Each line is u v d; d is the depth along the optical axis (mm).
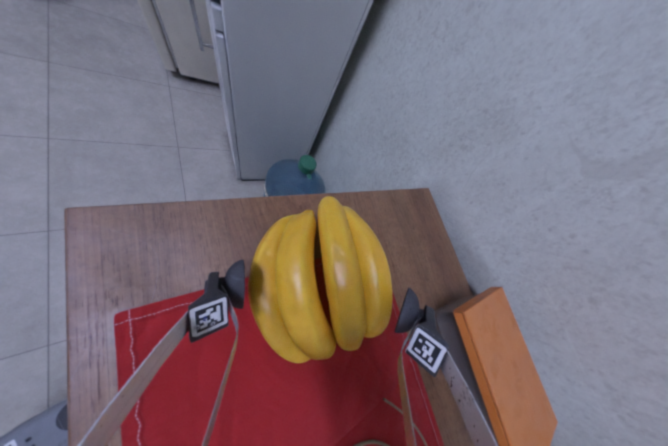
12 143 607
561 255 263
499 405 207
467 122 334
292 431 161
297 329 129
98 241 140
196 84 975
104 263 138
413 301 129
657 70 184
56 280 567
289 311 128
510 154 291
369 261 160
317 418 172
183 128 877
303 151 845
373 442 187
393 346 235
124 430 120
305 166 557
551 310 282
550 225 267
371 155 572
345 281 134
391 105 474
